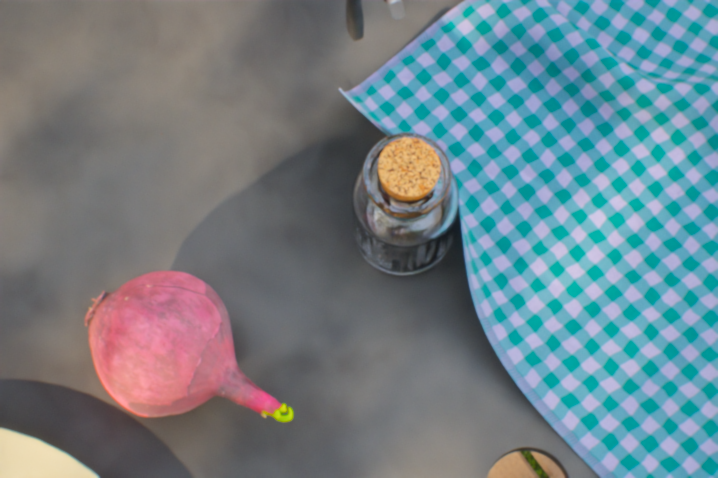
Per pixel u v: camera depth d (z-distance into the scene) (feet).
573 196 2.933
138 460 2.807
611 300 2.880
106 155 2.958
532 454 5.651
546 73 2.974
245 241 2.914
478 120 2.972
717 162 2.945
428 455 2.809
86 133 2.970
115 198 2.936
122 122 2.975
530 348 2.851
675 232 2.914
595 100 2.961
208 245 2.912
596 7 3.033
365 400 2.835
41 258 2.905
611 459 2.803
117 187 2.942
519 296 2.881
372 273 2.898
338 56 3.011
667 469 2.799
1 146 2.963
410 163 2.605
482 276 2.867
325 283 2.893
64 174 2.948
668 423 2.820
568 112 2.974
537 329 2.865
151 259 2.905
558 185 2.938
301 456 2.809
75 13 3.034
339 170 2.950
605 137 2.963
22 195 2.937
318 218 2.925
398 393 2.839
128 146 2.963
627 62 2.998
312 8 3.037
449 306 2.881
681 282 2.889
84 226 2.922
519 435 2.819
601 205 2.928
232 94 2.990
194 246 2.911
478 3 3.002
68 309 2.880
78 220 2.925
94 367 2.851
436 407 2.832
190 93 2.991
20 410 2.831
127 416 2.828
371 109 2.950
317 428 2.822
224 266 2.901
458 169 2.947
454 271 2.899
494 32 2.984
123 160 2.956
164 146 2.963
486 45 2.993
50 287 2.891
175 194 2.938
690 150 2.949
